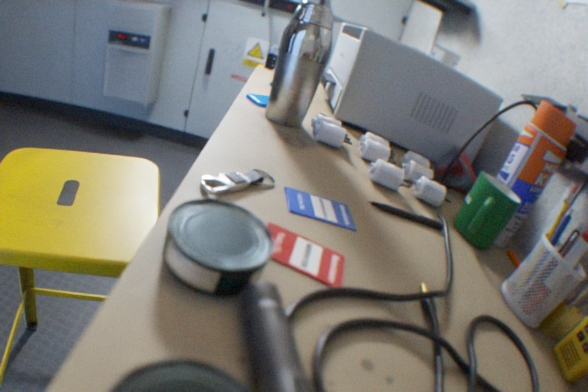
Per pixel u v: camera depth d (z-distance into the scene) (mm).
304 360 225
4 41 2074
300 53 476
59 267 423
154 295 255
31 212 465
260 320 214
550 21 318
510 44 468
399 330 253
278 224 343
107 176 554
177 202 347
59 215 467
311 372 218
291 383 175
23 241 421
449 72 487
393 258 329
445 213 443
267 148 483
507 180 359
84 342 218
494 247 397
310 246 320
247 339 235
